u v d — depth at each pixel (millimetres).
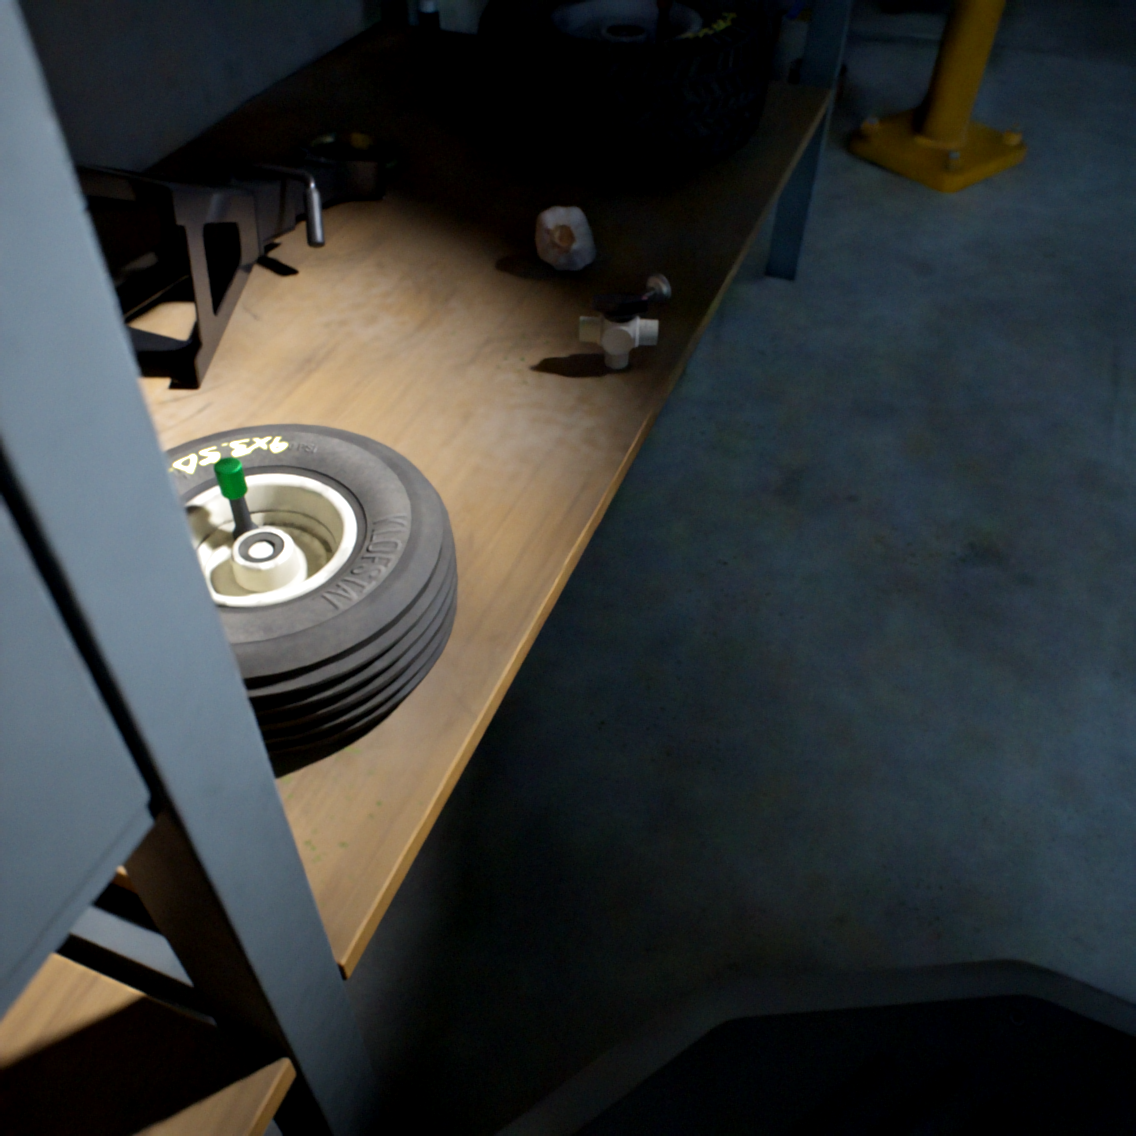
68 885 282
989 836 863
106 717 278
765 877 834
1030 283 1502
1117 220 1644
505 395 832
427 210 1054
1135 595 1062
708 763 910
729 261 989
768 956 788
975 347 1381
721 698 961
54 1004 487
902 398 1298
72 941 542
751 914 812
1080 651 1008
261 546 612
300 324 901
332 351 872
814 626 1026
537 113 1070
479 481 757
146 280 915
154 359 851
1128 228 1625
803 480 1183
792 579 1071
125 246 993
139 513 263
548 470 767
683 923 806
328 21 1426
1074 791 895
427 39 1201
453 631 654
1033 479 1190
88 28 1052
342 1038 533
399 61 1343
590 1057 734
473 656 640
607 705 953
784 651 1002
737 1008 498
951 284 1496
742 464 1202
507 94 1077
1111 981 778
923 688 973
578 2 1157
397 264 976
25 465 223
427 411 815
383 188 1063
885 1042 487
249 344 878
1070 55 2164
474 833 858
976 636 1019
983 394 1306
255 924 396
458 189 1088
